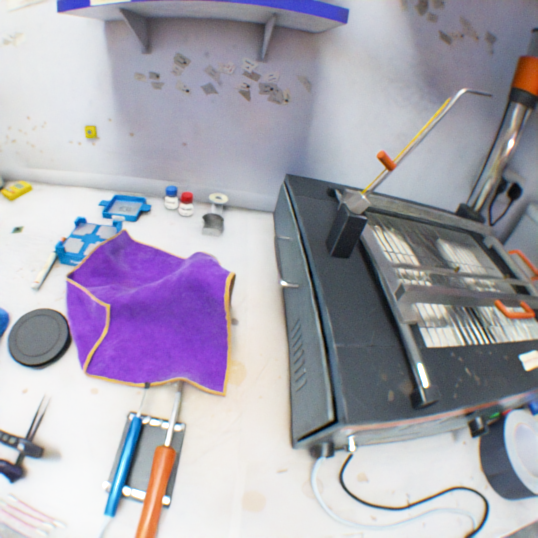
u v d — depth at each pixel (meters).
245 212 0.625
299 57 0.422
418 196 0.522
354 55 0.391
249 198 0.629
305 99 0.469
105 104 0.548
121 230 0.492
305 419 0.205
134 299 0.333
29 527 0.133
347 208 0.280
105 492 0.182
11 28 0.448
